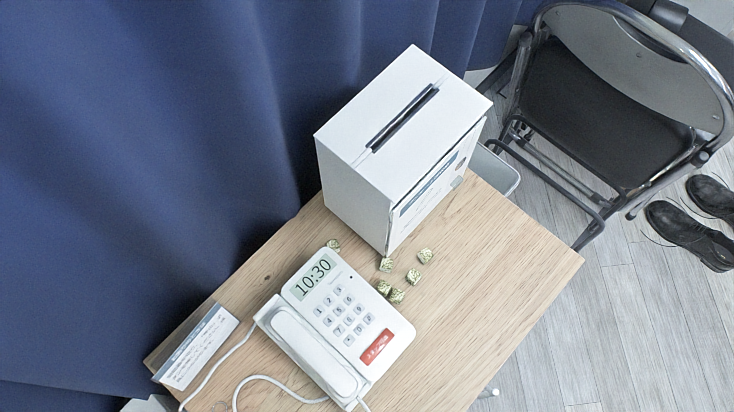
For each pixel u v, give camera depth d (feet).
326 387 2.649
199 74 1.883
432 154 2.396
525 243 3.114
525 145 5.621
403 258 3.073
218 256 2.799
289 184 2.796
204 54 1.773
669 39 2.948
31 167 1.679
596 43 3.459
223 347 2.879
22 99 1.312
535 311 2.969
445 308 2.969
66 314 2.116
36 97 1.316
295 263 3.055
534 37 3.922
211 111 2.105
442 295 2.996
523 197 5.805
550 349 5.216
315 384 2.815
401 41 2.902
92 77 1.487
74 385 2.304
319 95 2.680
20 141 1.516
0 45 1.154
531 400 5.042
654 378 5.127
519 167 5.938
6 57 1.185
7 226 1.766
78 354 2.260
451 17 3.311
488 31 3.983
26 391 2.453
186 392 2.793
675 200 5.812
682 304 5.393
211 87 1.949
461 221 3.160
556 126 4.649
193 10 1.585
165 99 2.012
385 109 2.479
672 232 5.531
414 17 2.735
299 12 2.156
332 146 2.405
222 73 1.861
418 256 3.059
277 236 3.113
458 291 3.005
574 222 5.705
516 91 4.689
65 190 1.835
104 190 1.803
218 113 2.113
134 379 2.848
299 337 2.654
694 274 5.509
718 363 5.185
